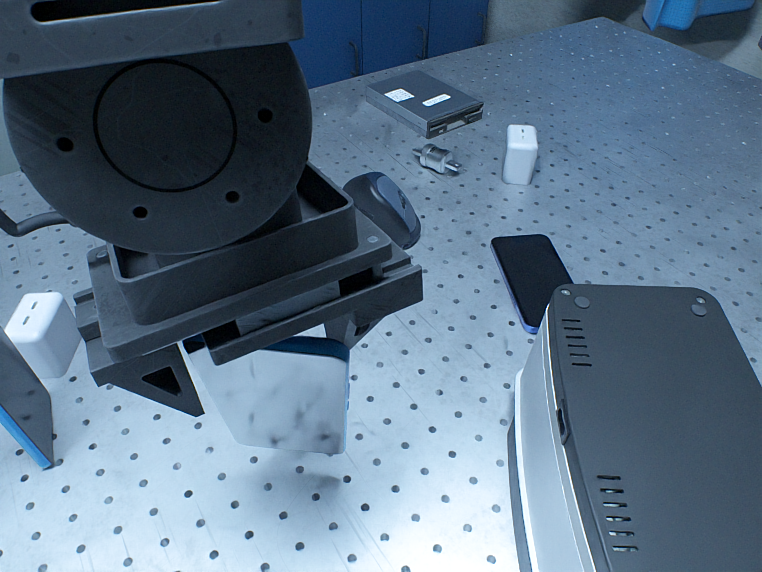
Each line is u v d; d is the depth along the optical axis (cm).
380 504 38.5
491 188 66.6
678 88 87.6
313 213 23.2
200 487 39.3
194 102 10.5
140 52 9.0
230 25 9.2
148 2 9.3
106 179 10.8
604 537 24.9
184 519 37.6
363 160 70.9
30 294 45.9
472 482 40.6
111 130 10.3
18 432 36.3
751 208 63.9
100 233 11.4
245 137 11.1
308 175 23.2
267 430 33.5
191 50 9.2
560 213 62.9
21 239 59.5
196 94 10.4
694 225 62.0
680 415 29.9
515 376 46.4
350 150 72.7
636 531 25.2
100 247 22.5
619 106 82.5
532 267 55.0
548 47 99.4
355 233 20.4
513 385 45.8
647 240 59.5
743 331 50.5
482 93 85.2
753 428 29.4
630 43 101.6
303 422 31.6
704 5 118.8
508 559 35.7
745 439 28.9
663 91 86.7
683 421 29.6
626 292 36.8
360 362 47.5
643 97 84.9
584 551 26.4
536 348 38.6
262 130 11.1
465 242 59.1
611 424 29.3
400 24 203.1
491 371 46.8
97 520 37.4
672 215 62.8
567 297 36.2
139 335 17.7
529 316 50.1
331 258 20.3
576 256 57.5
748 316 51.3
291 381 26.4
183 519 37.5
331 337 26.6
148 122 10.4
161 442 41.8
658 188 66.7
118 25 8.7
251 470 40.3
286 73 10.6
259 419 31.8
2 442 41.6
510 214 62.7
